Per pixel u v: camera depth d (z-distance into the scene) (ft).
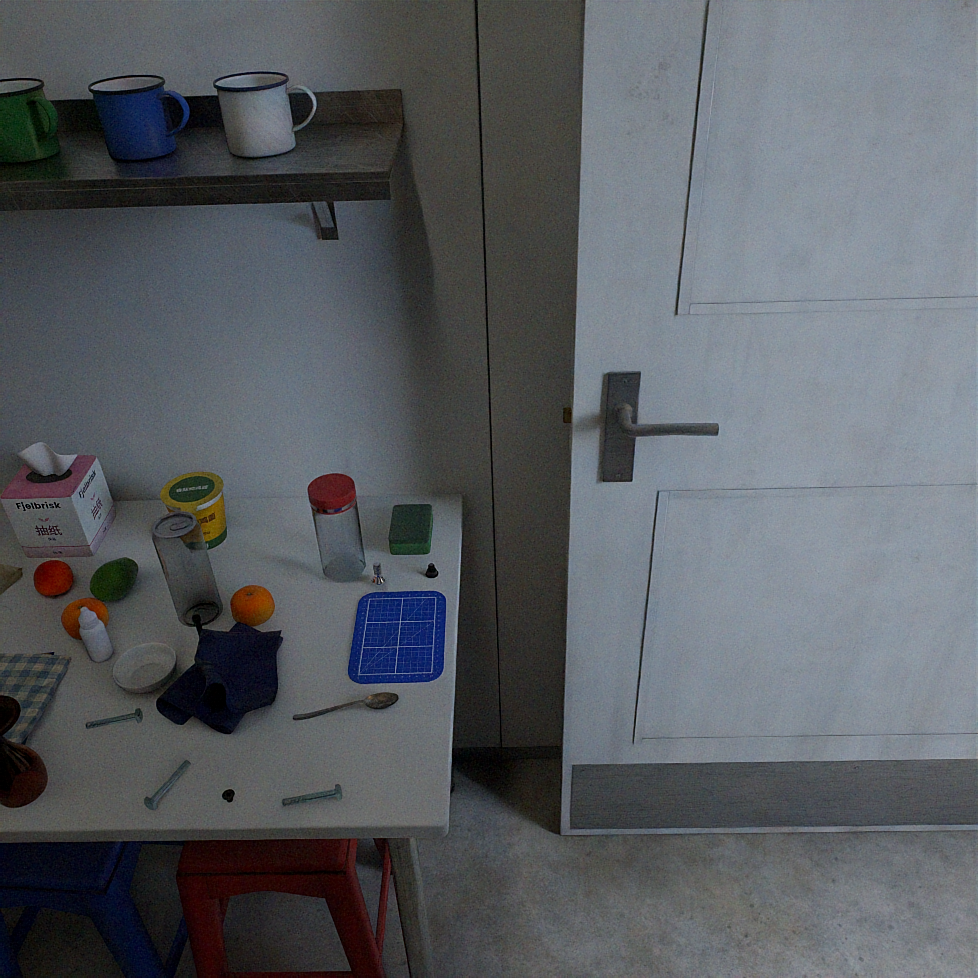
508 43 3.758
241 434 4.915
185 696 3.865
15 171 3.484
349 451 4.977
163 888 5.823
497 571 5.492
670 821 5.905
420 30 3.731
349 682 3.998
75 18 3.712
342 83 3.854
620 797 5.754
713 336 3.835
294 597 4.460
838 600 4.735
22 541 4.700
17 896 4.367
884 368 3.921
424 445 4.950
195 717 3.864
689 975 5.280
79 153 3.664
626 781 5.656
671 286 3.702
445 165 4.055
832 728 5.347
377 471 5.056
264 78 3.591
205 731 3.801
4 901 4.406
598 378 3.959
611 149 3.380
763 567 4.603
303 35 3.745
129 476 5.087
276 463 5.028
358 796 3.520
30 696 3.913
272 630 4.277
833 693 5.164
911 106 3.283
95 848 4.430
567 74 3.827
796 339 3.841
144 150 3.527
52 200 3.422
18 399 4.793
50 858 4.393
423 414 4.832
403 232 4.240
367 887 5.785
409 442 4.939
